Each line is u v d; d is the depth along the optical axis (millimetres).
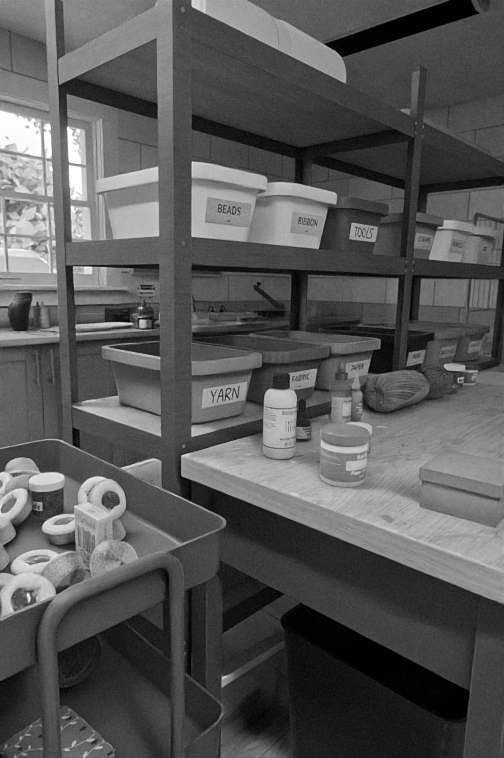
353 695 911
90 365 2730
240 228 1016
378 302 4383
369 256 1278
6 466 1030
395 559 640
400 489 768
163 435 929
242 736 1234
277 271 1620
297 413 986
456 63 3094
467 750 626
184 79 823
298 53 1164
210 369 977
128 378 1121
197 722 853
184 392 910
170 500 842
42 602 553
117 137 3296
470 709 618
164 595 677
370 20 2607
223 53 955
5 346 2376
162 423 927
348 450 758
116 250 964
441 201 3934
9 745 798
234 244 951
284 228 1113
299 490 758
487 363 1958
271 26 1101
